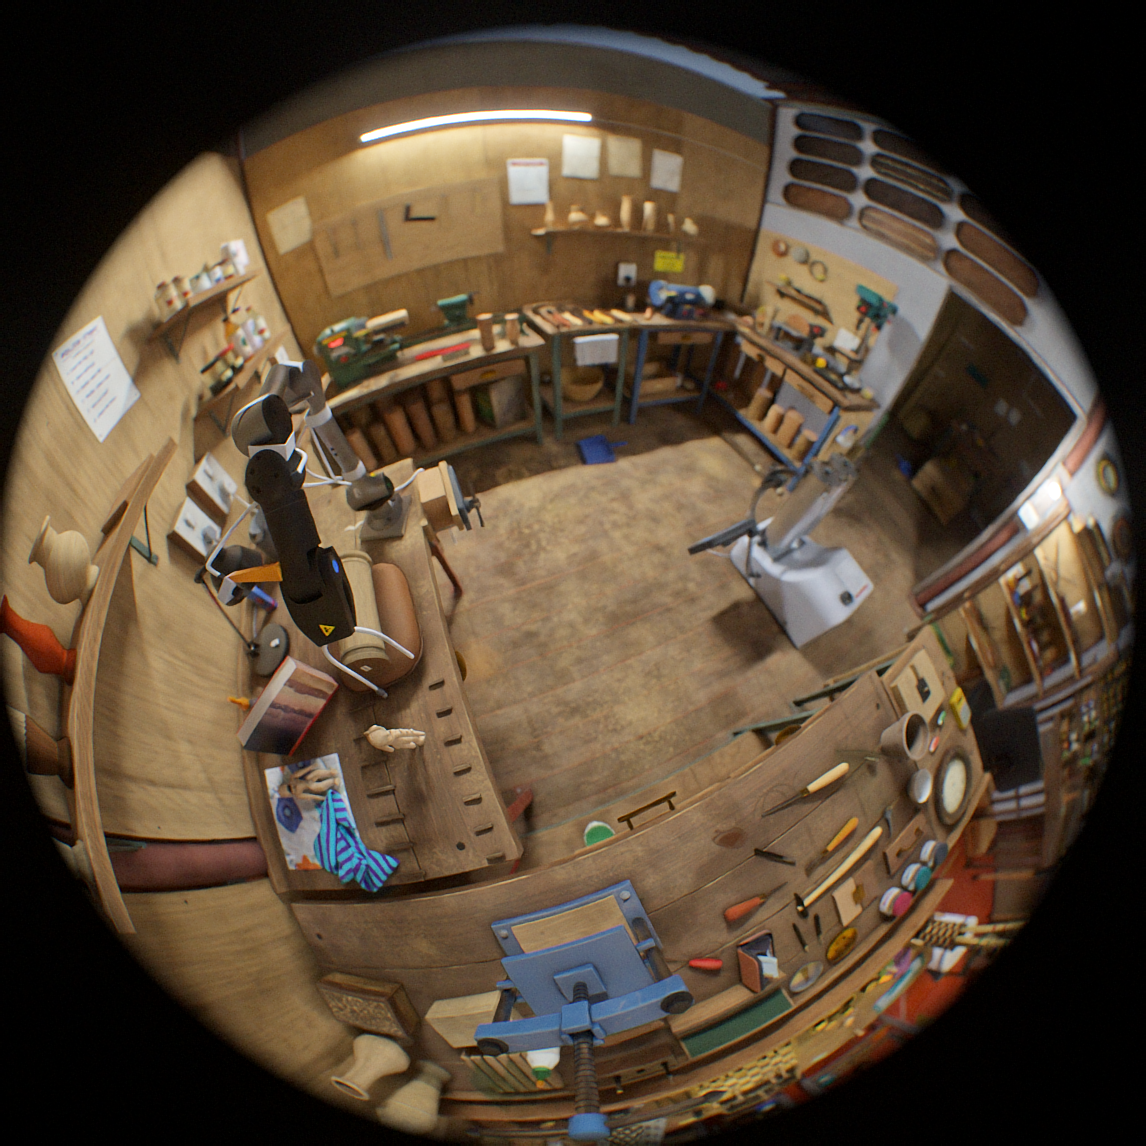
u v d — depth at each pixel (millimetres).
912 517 1928
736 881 418
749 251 1475
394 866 444
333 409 1290
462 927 386
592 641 1487
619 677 1407
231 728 493
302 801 491
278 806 475
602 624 1525
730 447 2159
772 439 1942
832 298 1204
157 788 216
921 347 854
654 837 476
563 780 1206
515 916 404
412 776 543
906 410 2519
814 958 279
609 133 631
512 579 1641
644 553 1708
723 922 377
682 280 1689
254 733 427
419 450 1890
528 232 1195
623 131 616
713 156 742
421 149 529
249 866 322
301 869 412
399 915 385
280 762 526
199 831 262
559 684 1396
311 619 367
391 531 801
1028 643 554
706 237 1371
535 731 1302
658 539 1751
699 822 484
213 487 570
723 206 1125
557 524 1801
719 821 481
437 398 1796
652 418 2299
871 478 2119
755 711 1310
